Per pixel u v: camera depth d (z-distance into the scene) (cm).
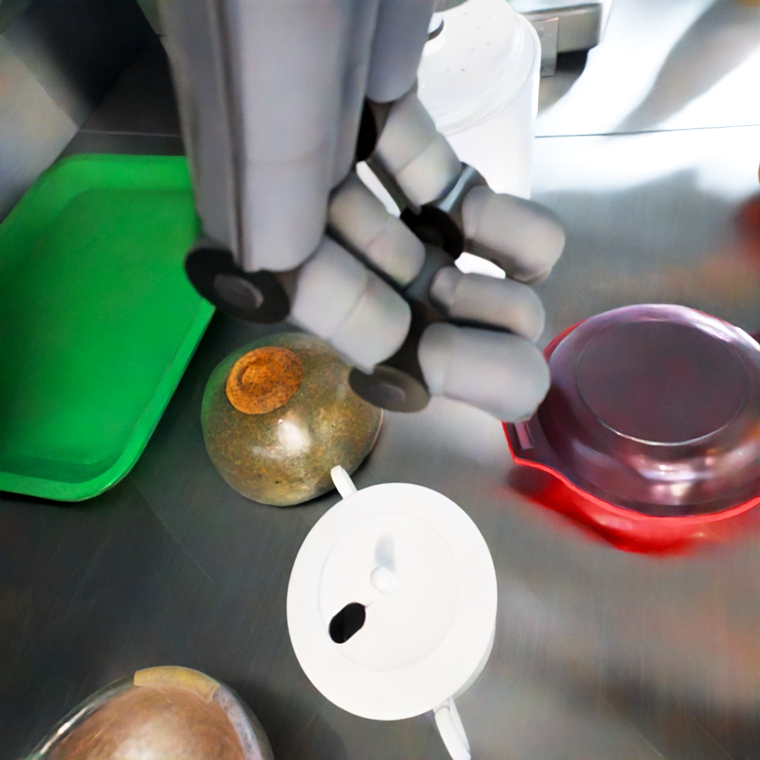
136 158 60.9
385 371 7.2
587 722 29.2
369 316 6.9
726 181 44.2
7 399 49.4
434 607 26.2
